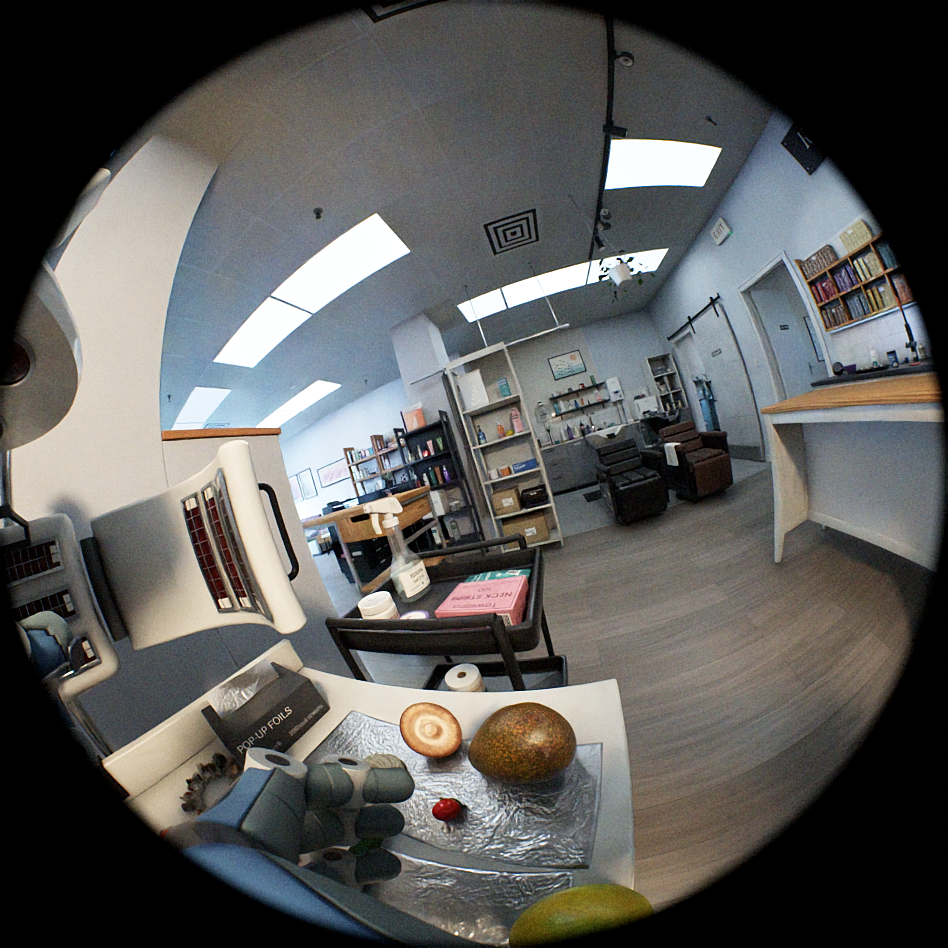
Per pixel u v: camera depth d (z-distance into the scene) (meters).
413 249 1.873
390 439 5.035
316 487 5.901
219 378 2.383
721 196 1.030
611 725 0.158
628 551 1.930
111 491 0.273
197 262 0.912
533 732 0.129
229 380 2.548
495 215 1.656
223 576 0.241
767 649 0.517
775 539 0.895
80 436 0.186
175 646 0.324
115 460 0.292
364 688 0.295
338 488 5.698
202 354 1.828
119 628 0.123
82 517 0.179
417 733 0.181
